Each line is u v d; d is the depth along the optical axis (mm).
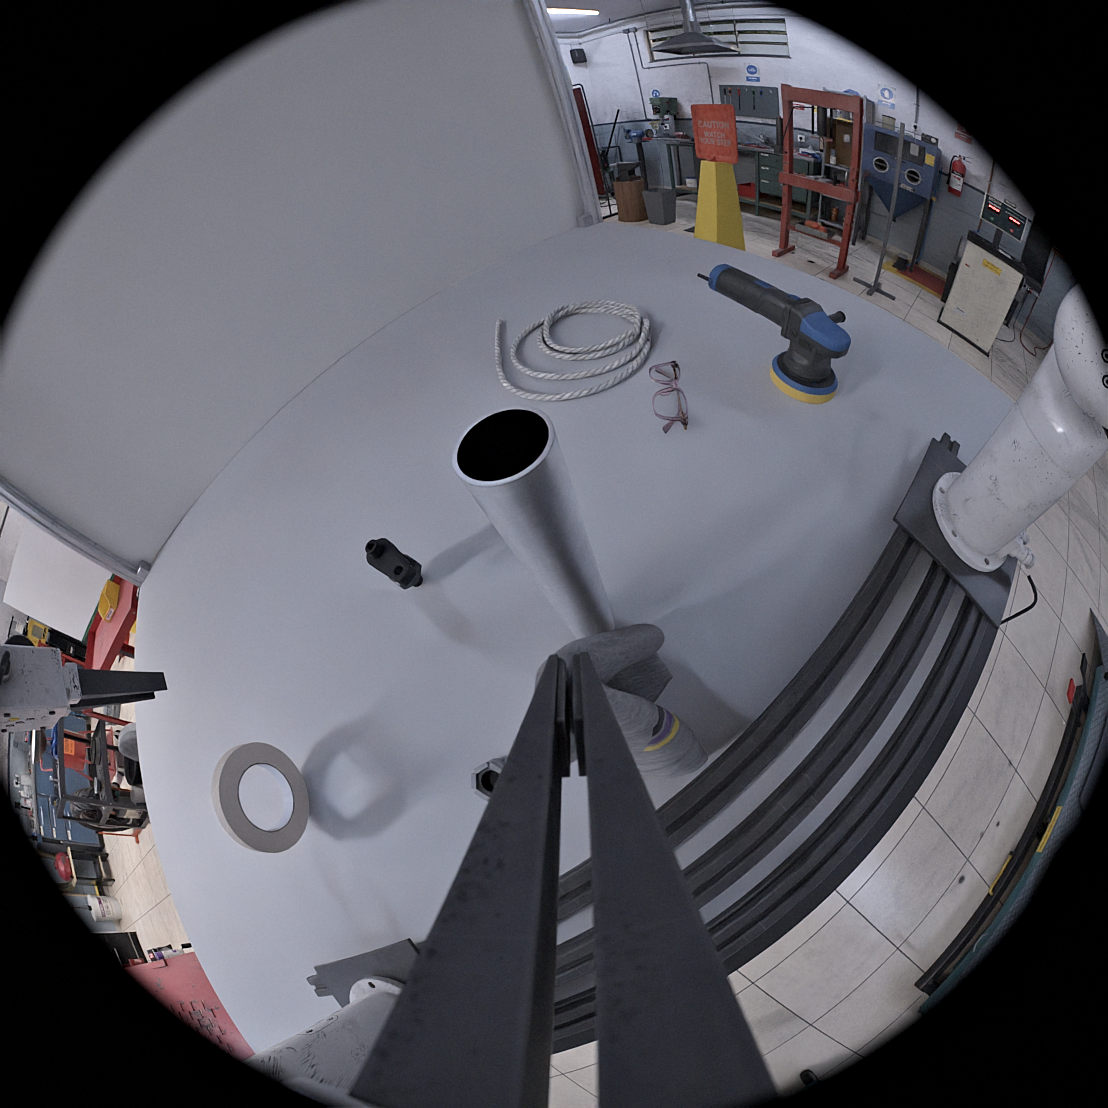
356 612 424
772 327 486
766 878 201
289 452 660
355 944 230
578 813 274
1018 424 131
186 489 713
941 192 1048
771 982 514
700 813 227
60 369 264
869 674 253
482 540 424
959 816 547
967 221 1036
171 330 457
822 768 214
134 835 1135
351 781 327
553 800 54
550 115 563
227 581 537
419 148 510
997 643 739
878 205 1797
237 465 736
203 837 315
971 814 523
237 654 451
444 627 386
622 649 170
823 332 322
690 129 2592
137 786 1230
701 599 334
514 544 165
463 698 346
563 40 1796
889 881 559
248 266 496
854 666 263
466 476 128
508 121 540
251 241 459
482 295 757
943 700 197
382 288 751
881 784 188
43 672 82
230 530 608
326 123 343
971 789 569
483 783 289
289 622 448
